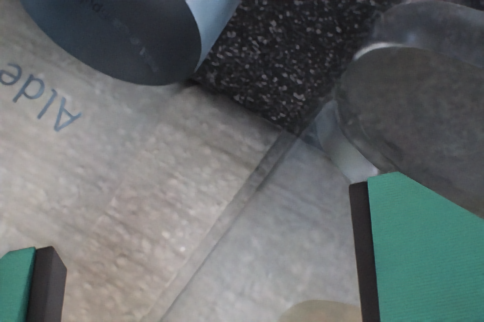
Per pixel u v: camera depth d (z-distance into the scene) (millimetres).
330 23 440
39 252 124
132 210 492
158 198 497
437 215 110
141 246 486
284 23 451
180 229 493
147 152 506
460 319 99
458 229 108
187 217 497
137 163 503
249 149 519
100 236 483
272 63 474
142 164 503
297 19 446
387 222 111
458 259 105
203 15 403
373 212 113
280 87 484
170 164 506
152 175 502
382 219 112
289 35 456
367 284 108
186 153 510
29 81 354
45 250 123
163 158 507
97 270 476
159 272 482
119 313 470
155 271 482
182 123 517
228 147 517
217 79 499
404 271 106
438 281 104
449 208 110
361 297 108
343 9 430
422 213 111
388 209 113
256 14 455
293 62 467
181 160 508
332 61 456
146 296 476
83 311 467
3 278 121
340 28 439
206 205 501
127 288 476
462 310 100
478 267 103
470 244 106
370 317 106
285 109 494
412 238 109
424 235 109
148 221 491
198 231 495
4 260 124
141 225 490
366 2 422
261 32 462
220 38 477
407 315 101
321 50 454
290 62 468
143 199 496
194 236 493
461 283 103
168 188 501
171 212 496
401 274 106
